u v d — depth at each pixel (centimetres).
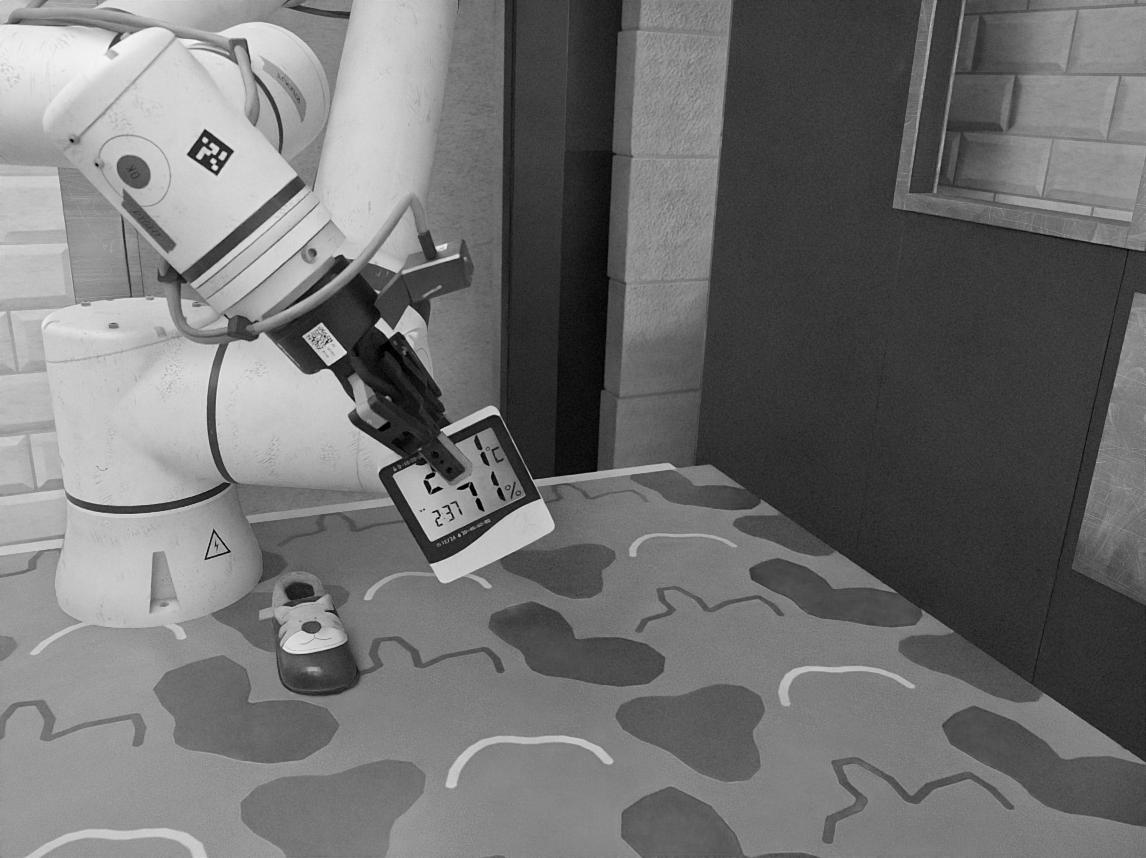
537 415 307.2
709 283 170.9
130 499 91.8
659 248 312.6
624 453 331.8
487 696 85.6
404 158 100.6
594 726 82.1
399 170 99.9
